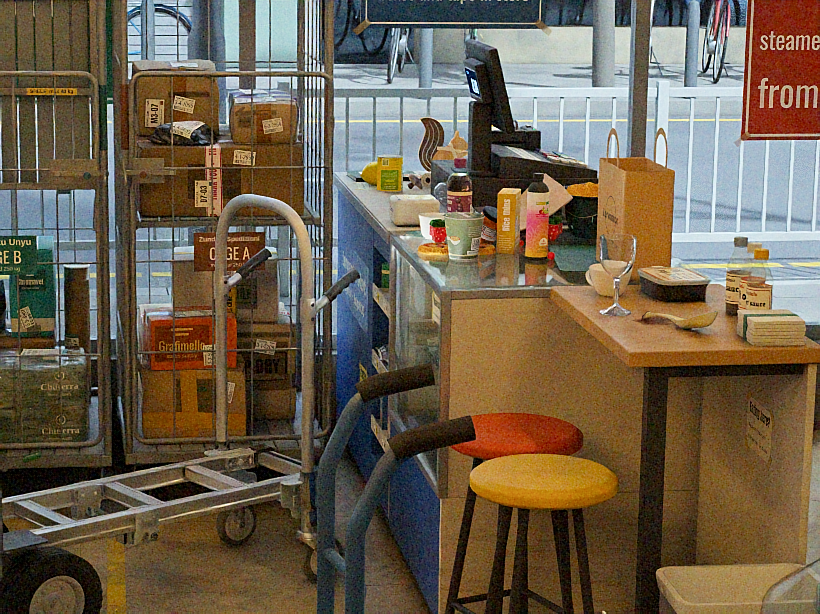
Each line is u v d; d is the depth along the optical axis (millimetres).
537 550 4820
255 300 6173
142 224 5781
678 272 4606
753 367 4104
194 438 5864
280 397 6225
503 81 5503
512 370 4724
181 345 5898
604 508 4826
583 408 4771
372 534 5786
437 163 5924
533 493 4063
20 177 6296
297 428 6147
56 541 4903
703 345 4086
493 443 4410
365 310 5929
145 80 5954
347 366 6344
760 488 4395
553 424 4567
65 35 6236
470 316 4682
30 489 6166
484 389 4723
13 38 6216
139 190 5785
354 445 6217
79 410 5873
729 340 4136
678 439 4824
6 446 5768
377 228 5569
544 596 4846
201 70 5986
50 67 6247
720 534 4674
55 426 5867
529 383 4737
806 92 6835
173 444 5949
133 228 5711
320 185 6006
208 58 6358
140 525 5040
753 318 4108
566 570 4323
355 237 6113
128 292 5767
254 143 5861
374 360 5766
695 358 4043
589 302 4495
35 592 4765
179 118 5993
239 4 6342
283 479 5320
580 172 5659
